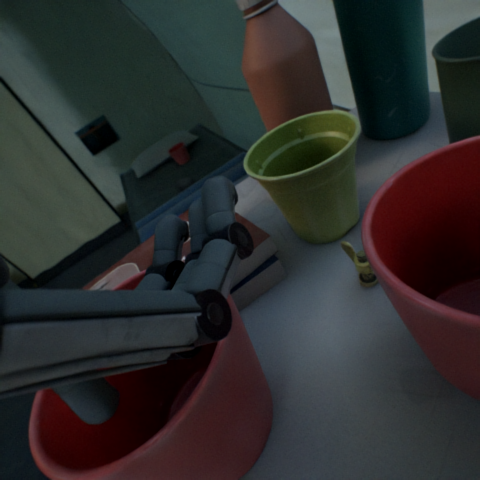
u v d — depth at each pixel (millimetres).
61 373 80
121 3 1934
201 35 1271
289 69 280
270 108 309
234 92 1511
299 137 292
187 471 138
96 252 2541
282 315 249
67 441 149
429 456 154
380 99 323
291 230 316
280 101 299
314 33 711
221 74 1465
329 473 166
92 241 2530
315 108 305
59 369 64
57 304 61
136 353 77
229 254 108
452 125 252
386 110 328
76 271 2458
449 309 103
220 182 123
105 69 2050
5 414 1651
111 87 2110
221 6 987
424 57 306
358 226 281
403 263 172
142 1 1474
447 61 217
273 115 313
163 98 2254
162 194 1700
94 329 66
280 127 288
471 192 166
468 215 173
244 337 157
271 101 302
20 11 1785
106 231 2536
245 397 152
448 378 162
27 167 2120
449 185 165
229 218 118
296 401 199
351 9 281
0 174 2080
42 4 1803
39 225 2313
